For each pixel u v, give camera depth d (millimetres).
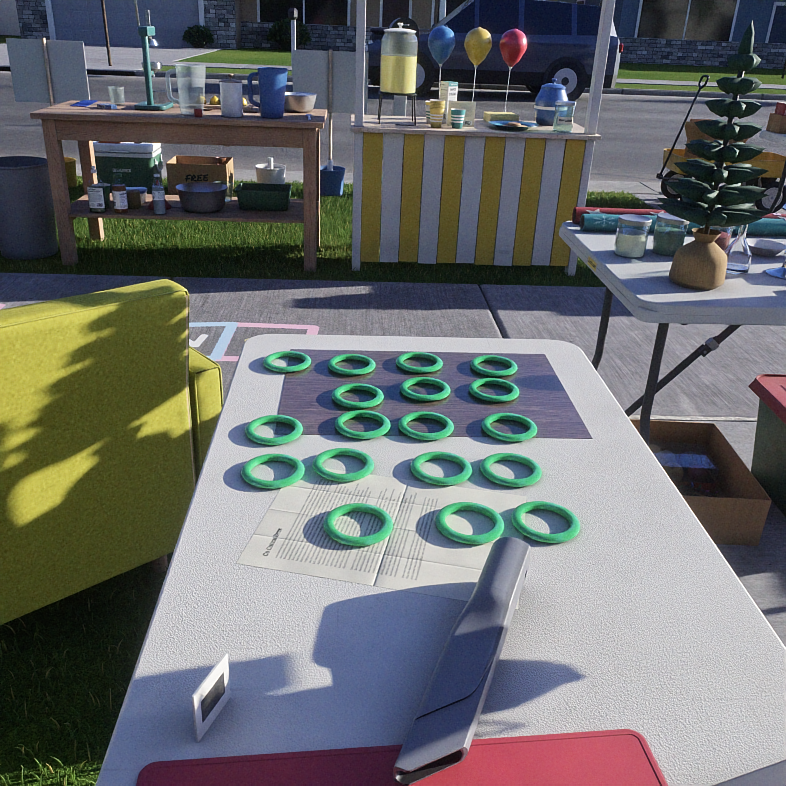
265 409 1148
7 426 1431
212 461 1010
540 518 921
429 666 704
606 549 872
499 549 774
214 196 4147
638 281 1798
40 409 1460
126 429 1608
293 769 601
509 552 767
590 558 856
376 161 4051
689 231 2223
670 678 702
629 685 693
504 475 1006
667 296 1705
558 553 862
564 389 1248
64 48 5624
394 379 1258
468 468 1001
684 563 854
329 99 5828
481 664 666
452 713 626
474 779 599
